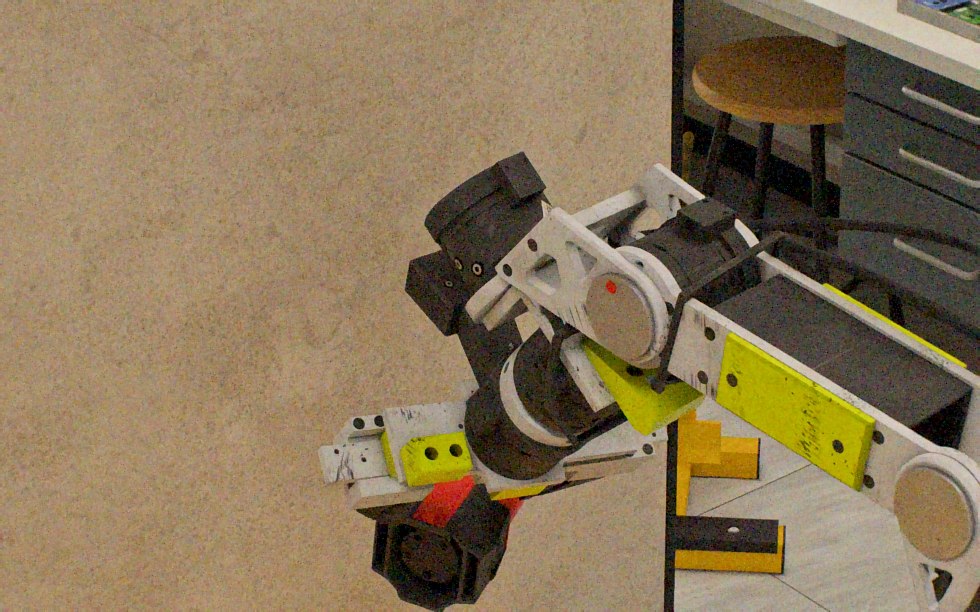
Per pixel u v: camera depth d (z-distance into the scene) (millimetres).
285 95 1344
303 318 1412
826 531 3386
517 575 1611
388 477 1232
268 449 1432
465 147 1442
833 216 4322
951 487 960
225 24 1300
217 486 1417
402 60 1387
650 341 1068
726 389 1048
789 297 1071
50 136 1256
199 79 1303
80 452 1345
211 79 1308
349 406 1460
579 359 1132
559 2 1446
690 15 4505
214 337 1375
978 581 971
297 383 1427
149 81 1283
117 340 1333
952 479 962
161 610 1425
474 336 1229
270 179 1359
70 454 1341
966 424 1033
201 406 1388
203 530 1423
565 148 1494
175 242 1333
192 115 1309
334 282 1417
